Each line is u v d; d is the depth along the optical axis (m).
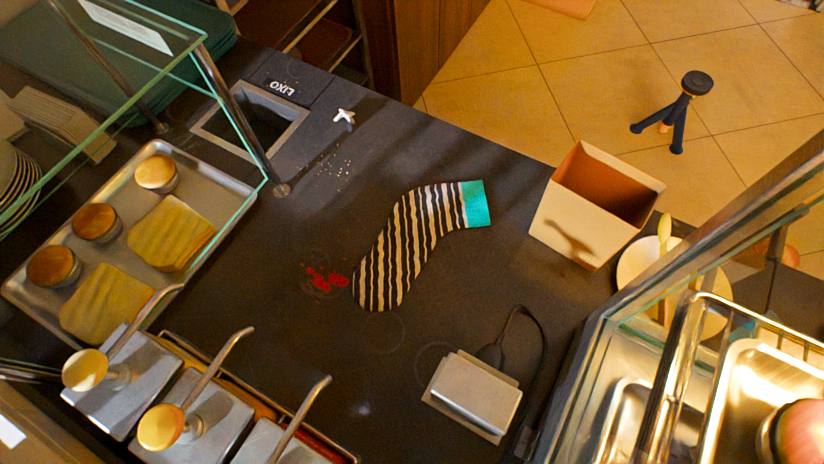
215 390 0.494
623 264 0.683
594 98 2.031
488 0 2.263
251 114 0.960
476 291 0.686
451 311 0.672
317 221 0.750
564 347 0.644
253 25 1.274
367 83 1.770
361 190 0.777
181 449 0.468
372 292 0.681
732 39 2.185
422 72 1.898
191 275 0.691
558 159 1.879
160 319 0.678
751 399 0.305
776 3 2.299
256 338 0.661
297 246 0.729
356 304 0.681
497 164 0.795
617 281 0.667
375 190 0.776
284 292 0.693
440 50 1.973
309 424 0.577
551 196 0.605
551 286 0.687
